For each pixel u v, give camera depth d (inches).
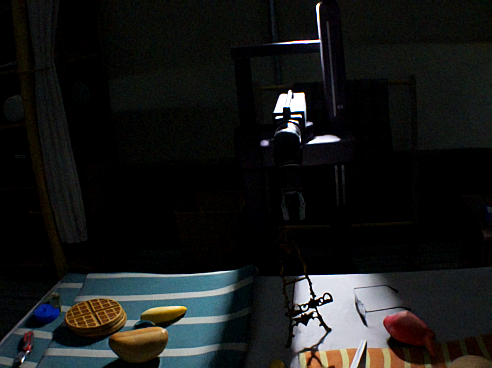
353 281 62.90
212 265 112.55
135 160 128.26
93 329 54.42
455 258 111.57
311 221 125.87
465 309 52.98
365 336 51.34
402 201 120.63
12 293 114.26
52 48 65.03
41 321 58.20
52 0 62.11
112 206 125.06
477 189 116.29
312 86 105.53
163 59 119.09
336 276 64.68
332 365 47.22
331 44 74.89
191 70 119.25
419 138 115.06
